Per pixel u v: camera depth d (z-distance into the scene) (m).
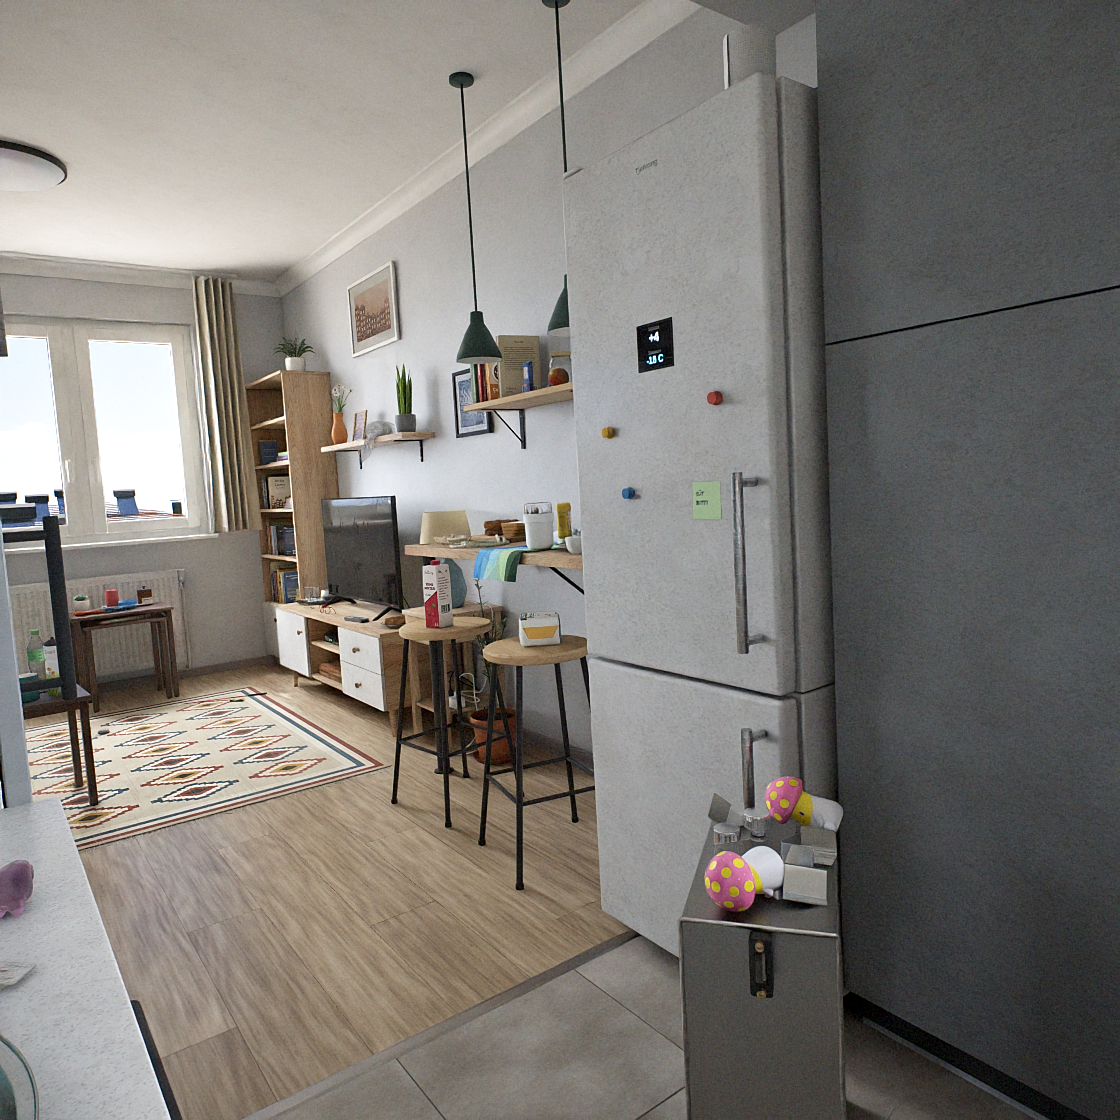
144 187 3.754
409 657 3.701
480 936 2.061
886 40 1.361
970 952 1.395
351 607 4.588
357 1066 1.615
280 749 3.676
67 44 2.568
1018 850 1.312
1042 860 1.284
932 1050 1.544
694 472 1.661
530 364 2.990
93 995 0.392
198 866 2.550
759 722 1.585
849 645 1.530
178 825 2.876
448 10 2.502
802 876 1.148
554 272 3.127
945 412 1.340
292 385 4.909
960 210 1.290
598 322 1.858
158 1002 1.864
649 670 1.853
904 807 1.470
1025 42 1.192
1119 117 1.108
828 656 1.619
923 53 1.313
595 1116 1.456
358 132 3.311
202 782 3.300
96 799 3.112
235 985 1.912
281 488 5.443
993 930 1.358
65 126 3.115
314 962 1.988
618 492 1.859
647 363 1.739
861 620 1.504
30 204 3.882
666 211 1.655
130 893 2.397
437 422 3.993
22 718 0.657
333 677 4.308
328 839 2.696
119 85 2.835
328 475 5.060
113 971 0.411
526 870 2.400
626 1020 1.710
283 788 3.179
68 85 2.816
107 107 2.986
